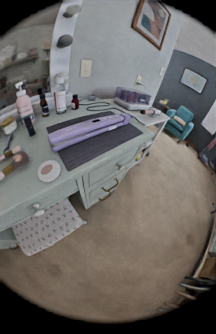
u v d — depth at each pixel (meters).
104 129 0.271
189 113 1.641
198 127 1.762
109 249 0.577
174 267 0.406
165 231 0.722
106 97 0.627
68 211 0.377
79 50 0.256
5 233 0.177
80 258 0.476
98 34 0.205
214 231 0.531
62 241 0.540
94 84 0.487
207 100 1.222
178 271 0.350
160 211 0.873
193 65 0.955
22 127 0.242
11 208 0.101
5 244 0.155
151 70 0.617
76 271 0.378
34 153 0.191
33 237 0.242
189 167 1.482
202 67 0.797
